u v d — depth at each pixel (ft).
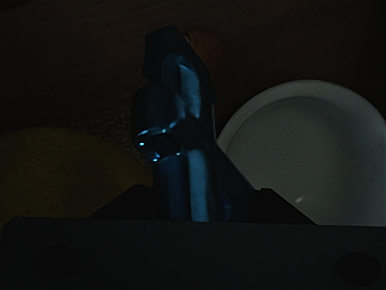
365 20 1.598
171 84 0.749
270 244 0.500
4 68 1.476
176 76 0.755
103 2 1.503
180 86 0.749
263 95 1.392
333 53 1.590
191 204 0.672
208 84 0.790
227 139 1.391
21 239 0.488
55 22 1.489
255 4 1.556
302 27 1.575
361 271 0.477
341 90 1.418
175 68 0.761
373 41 1.603
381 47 1.607
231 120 1.383
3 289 0.454
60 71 1.495
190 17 1.534
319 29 1.582
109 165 1.343
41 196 1.281
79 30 1.498
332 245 0.503
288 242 0.503
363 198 1.491
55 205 1.282
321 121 1.544
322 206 1.546
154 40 0.787
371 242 0.508
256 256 0.490
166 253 0.487
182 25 1.532
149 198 0.673
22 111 1.486
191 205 0.671
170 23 1.528
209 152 0.728
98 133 1.513
